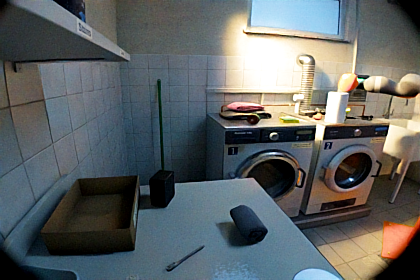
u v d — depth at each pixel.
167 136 1.831
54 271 0.268
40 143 0.532
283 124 1.319
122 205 0.554
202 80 1.737
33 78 0.503
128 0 1.472
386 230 1.427
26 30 0.166
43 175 0.535
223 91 1.757
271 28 1.744
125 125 1.743
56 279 0.272
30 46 0.249
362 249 1.284
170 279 0.336
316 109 1.794
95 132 1.004
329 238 1.431
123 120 1.703
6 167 0.392
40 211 0.444
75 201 0.540
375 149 1.480
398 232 1.375
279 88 1.869
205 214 0.527
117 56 0.424
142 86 1.673
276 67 1.807
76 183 0.561
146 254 0.392
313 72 1.724
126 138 1.777
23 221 0.387
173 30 1.592
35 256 0.355
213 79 1.749
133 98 1.689
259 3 1.689
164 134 1.821
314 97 1.953
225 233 0.458
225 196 0.612
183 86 1.726
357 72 1.954
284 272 0.347
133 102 1.701
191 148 1.901
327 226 1.567
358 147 1.393
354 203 1.614
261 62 1.774
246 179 0.718
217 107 1.827
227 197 0.607
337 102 1.340
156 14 1.536
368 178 1.493
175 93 1.732
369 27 1.842
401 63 2.024
